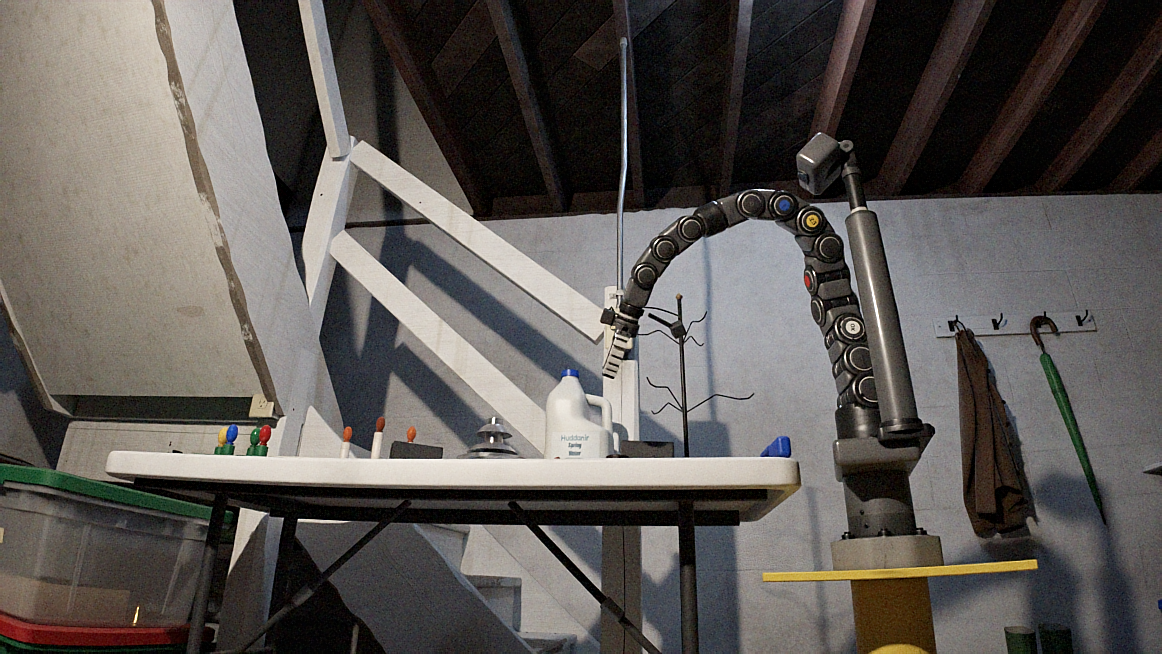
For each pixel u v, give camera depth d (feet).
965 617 6.711
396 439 8.539
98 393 5.462
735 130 8.083
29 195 4.667
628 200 10.275
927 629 2.614
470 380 5.367
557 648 5.892
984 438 7.026
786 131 8.992
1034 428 7.522
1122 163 8.906
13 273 5.009
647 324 8.835
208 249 4.709
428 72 7.787
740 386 8.271
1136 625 6.315
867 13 6.294
